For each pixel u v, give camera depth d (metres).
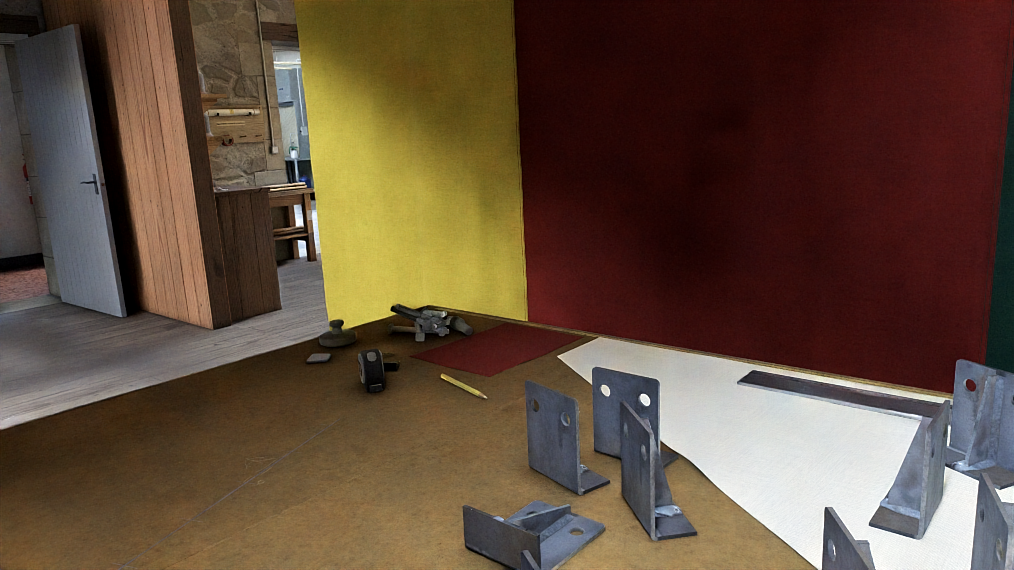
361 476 0.970
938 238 1.990
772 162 2.244
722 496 0.872
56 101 5.478
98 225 5.446
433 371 1.379
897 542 0.761
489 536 0.758
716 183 2.396
